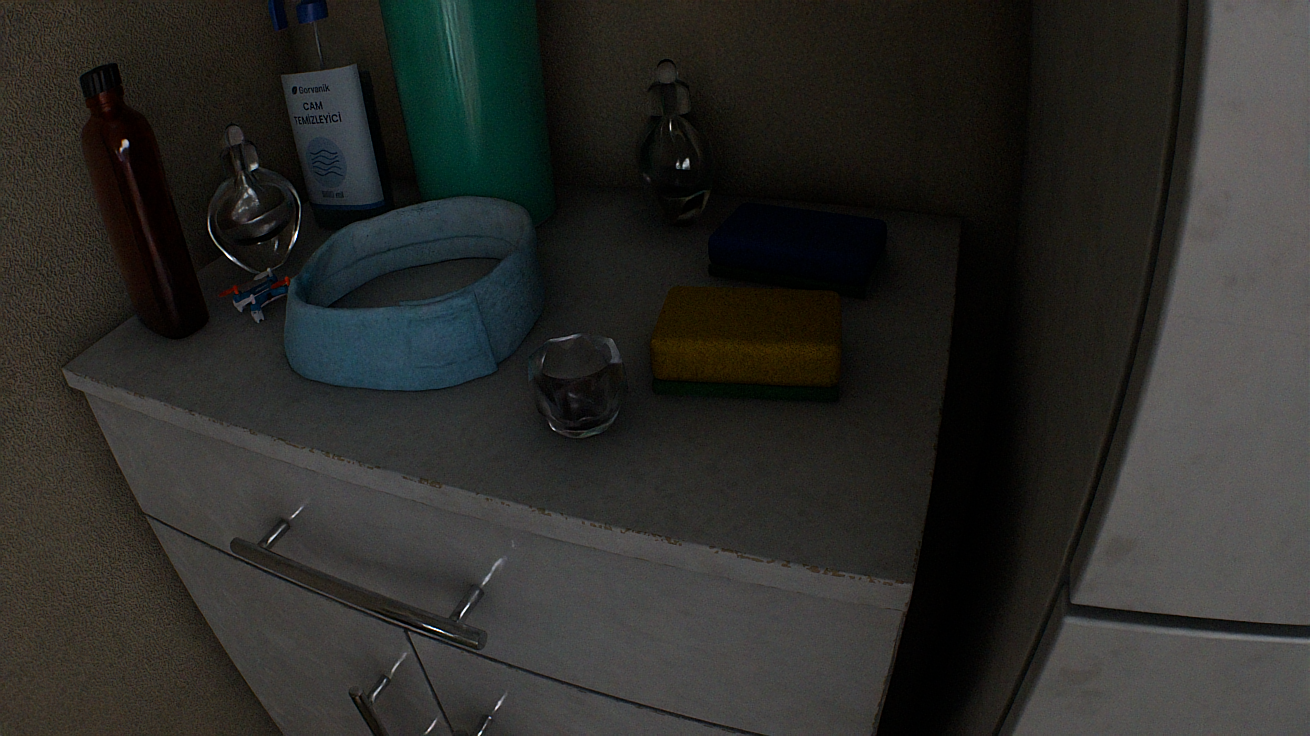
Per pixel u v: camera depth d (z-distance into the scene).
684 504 0.367
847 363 0.450
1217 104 0.126
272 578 0.569
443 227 0.608
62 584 0.585
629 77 0.664
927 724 0.618
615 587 0.397
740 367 0.420
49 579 0.571
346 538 0.482
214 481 0.526
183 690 0.723
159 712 0.690
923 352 0.451
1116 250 0.200
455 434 0.429
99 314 0.613
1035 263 0.423
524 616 0.445
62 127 0.545
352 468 0.419
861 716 0.381
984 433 0.693
